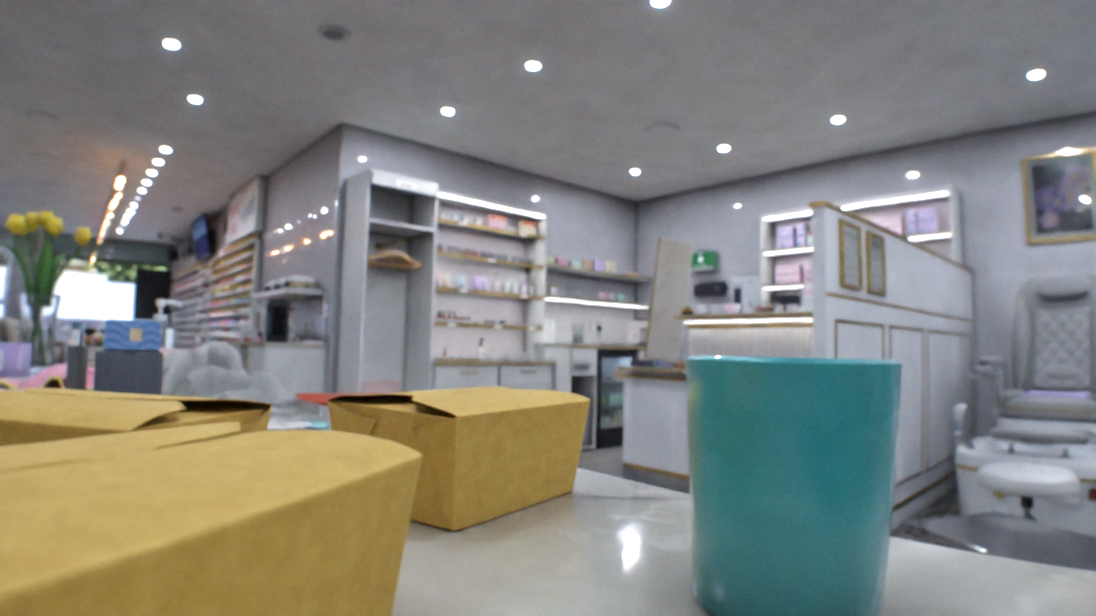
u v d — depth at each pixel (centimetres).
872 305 256.7
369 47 309.5
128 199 648.8
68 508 9.7
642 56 315.0
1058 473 185.4
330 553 14.5
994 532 156.7
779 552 19.1
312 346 404.4
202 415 26.3
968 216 396.1
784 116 389.3
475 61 325.2
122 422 21.0
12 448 14.1
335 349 411.0
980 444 267.3
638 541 29.4
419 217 442.1
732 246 541.9
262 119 412.2
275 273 518.2
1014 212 373.5
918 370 299.9
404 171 451.6
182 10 265.8
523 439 34.1
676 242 408.0
